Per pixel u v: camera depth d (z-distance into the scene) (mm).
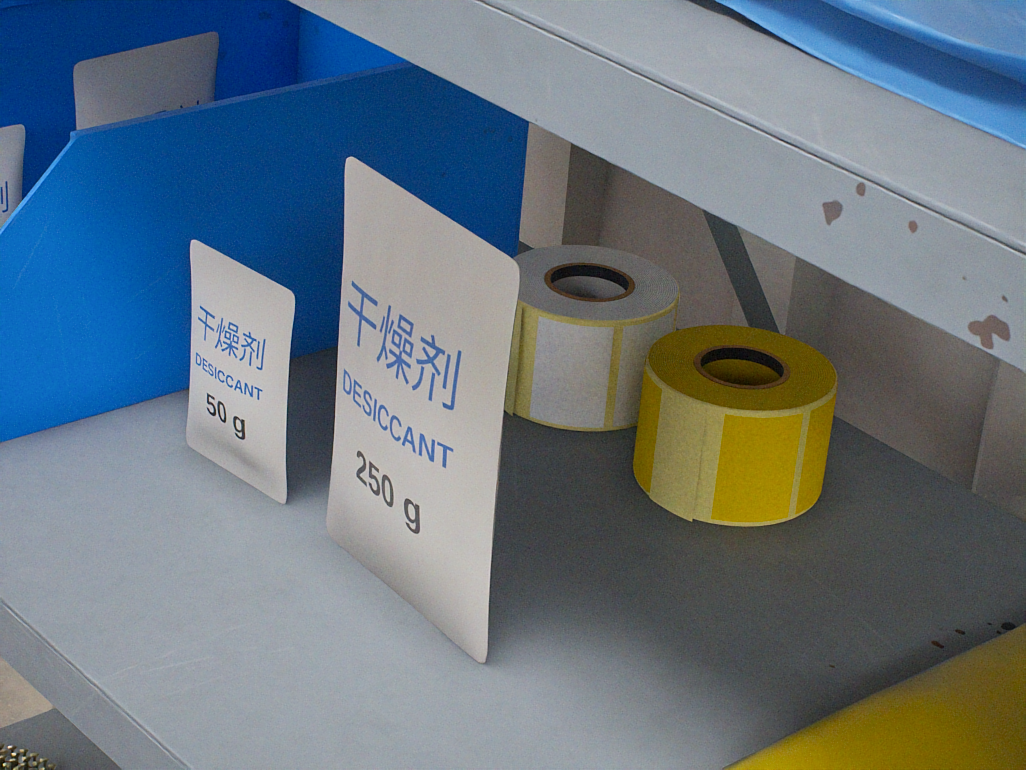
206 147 1209
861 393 1466
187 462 1197
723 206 668
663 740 1022
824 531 1185
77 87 1269
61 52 1382
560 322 1230
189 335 1250
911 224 618
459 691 1043
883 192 622
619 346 1236
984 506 1219
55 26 1372
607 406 1251
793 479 1180
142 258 1210
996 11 748
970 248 604
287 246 1268
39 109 1388
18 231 1156
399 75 1271
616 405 1251
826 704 1055
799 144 641
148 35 1416
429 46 750
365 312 1055
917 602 1134
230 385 1157
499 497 1190
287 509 1165
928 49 711
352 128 1265
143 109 1296
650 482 1197
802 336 1479
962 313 612
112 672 1035
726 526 1182
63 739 1595
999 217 603
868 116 658
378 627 1081
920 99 673
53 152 1406
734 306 1506
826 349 1480
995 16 744
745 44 702
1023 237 594
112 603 1081
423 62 754
